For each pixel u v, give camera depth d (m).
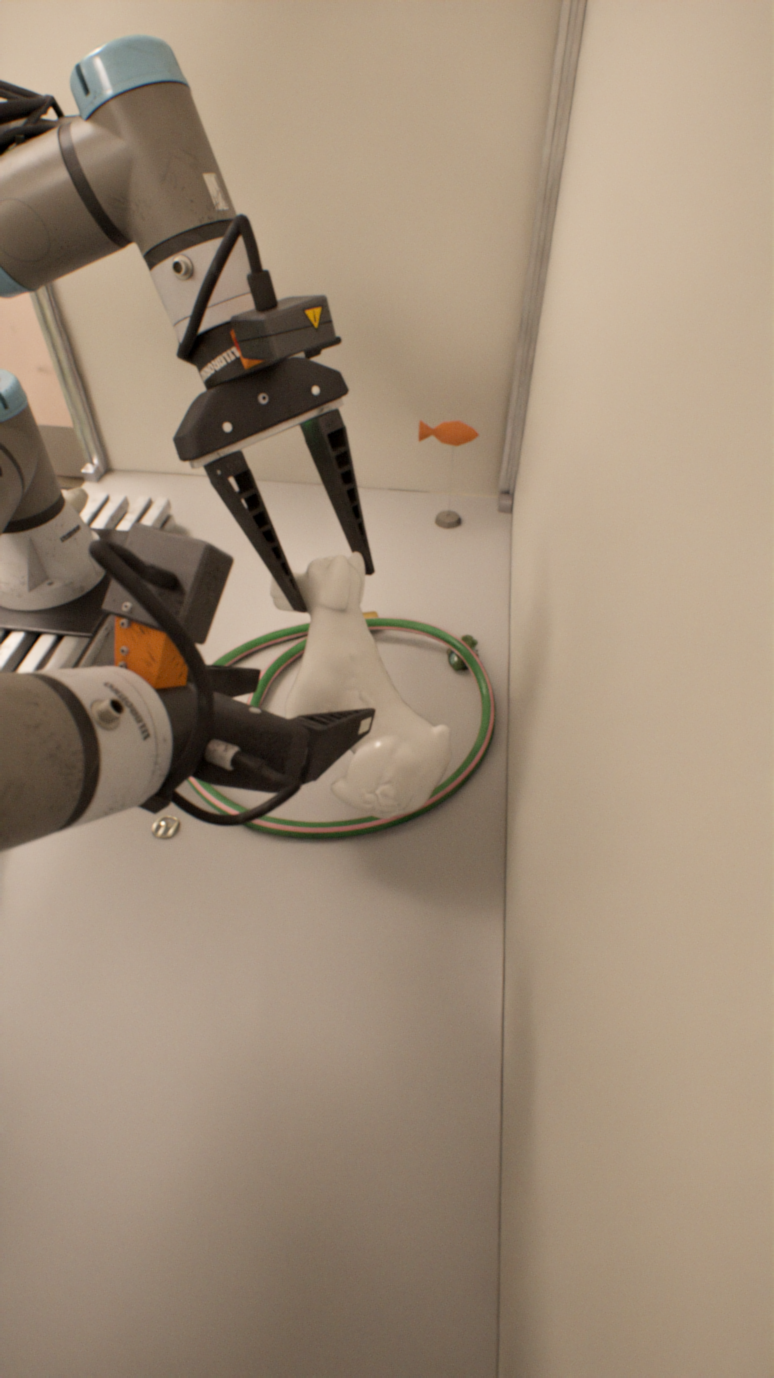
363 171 0.721
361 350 0.849
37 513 0.683
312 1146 0.442
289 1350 0.378
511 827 0.566
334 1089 0.464
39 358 2.206
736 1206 0.125
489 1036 0.487
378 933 0.538
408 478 0.965
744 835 0.136
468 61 0.650
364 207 0.743
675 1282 0.149
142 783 0.284
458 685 0.719
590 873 0.266
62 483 2.497
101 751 0.258
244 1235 0.412
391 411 0.899
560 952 0.311
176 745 0.303
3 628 0.712
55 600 0.728
